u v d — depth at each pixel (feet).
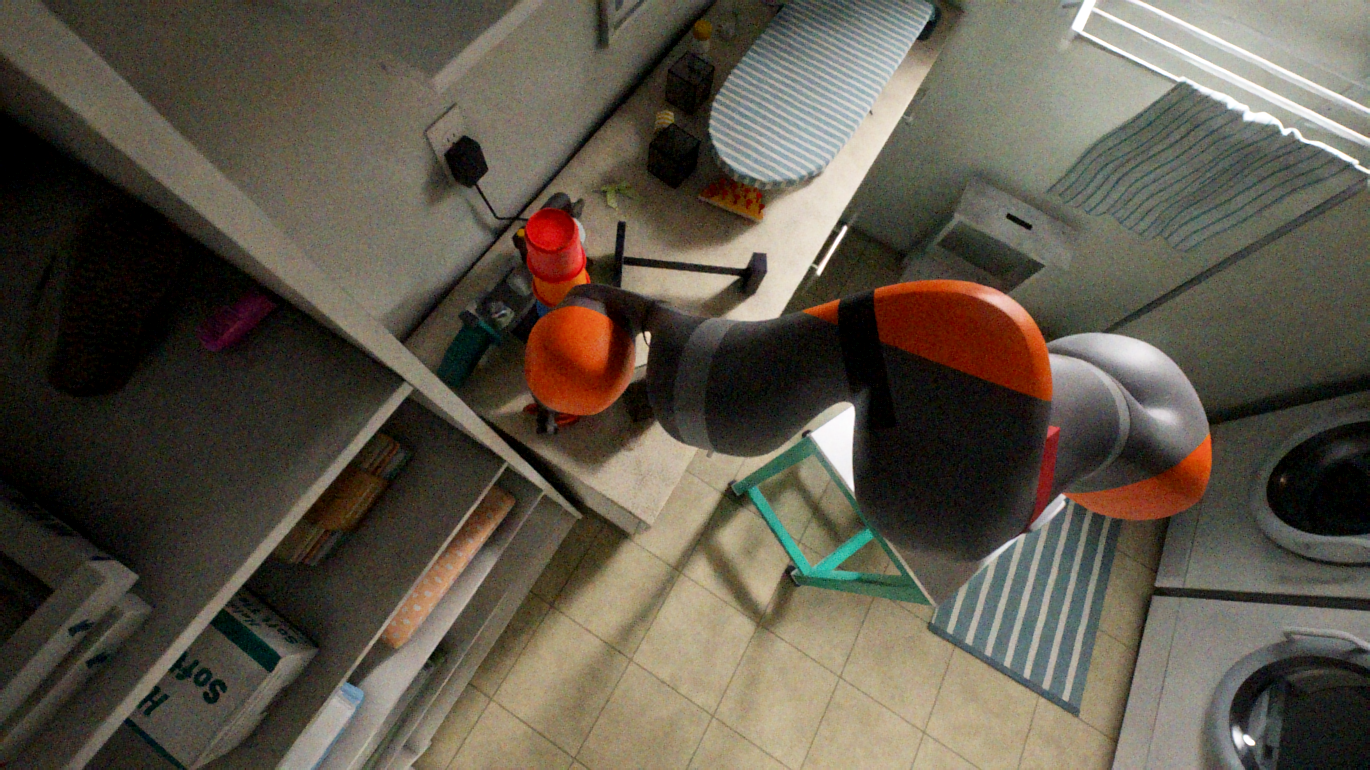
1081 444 1.427
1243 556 5.200
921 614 5.611
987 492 1.138
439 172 2.608
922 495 1.179
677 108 3.843
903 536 1.261
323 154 2.005
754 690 5.219
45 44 0.424
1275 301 5.103
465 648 3.799
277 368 1.153
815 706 5.219
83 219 0.970
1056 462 1.383
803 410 1.414
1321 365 5.367
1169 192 3.709
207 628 1.665
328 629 1.897
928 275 6.128
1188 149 3.456
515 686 5.041
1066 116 4.776
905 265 7.042
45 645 0.843
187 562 1.010
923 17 3.885
